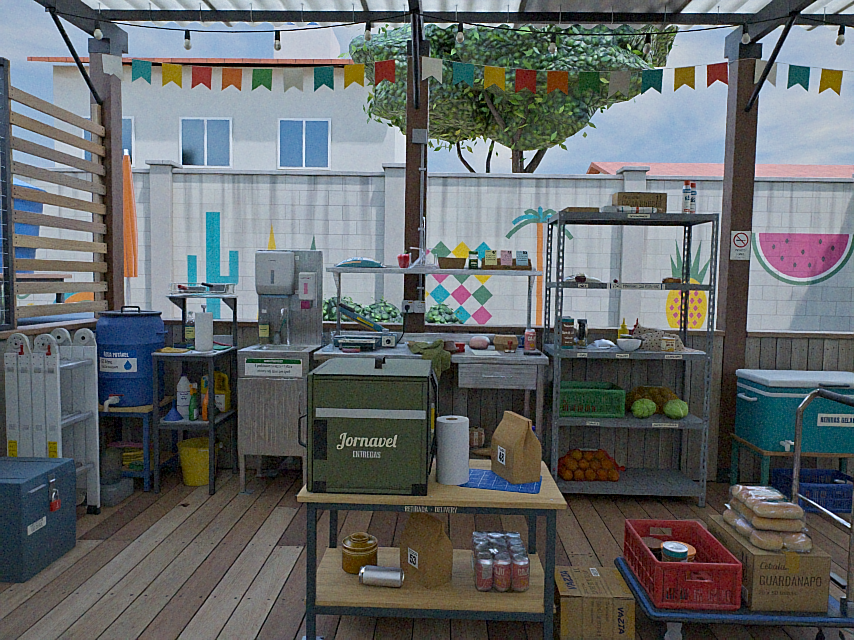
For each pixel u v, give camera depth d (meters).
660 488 3.639
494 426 4.103
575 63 8.884
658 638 2.209
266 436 3.674
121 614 2.376
